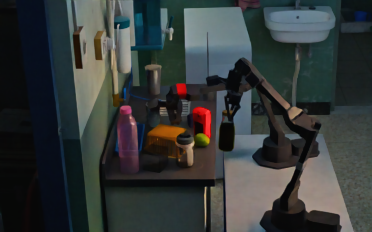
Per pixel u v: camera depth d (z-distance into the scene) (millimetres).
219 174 4432
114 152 3047
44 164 2473
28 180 3733
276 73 5199
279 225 2731
